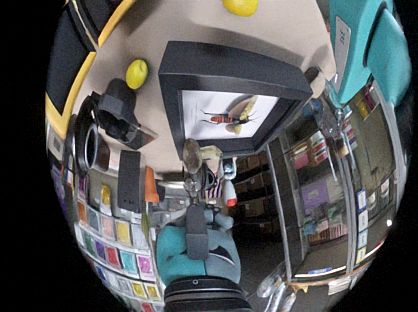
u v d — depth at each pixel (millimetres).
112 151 198
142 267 354
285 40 98
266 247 2191
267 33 92
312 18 80
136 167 194
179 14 68
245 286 931
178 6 64
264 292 262
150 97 116
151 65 90
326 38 96
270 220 2246
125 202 146
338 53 159
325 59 120
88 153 50
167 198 1513
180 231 70
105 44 54
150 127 157
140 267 342
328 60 121
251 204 2956
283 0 70
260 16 80
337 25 123
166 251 52
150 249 565
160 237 62
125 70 82
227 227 102
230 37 91
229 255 64
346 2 75
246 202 3048
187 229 52
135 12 53
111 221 396
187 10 68
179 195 1632
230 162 241
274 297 248
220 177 245
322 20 82
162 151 227
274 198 2807
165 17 66
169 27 72
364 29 67
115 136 94
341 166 321
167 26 71
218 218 110
